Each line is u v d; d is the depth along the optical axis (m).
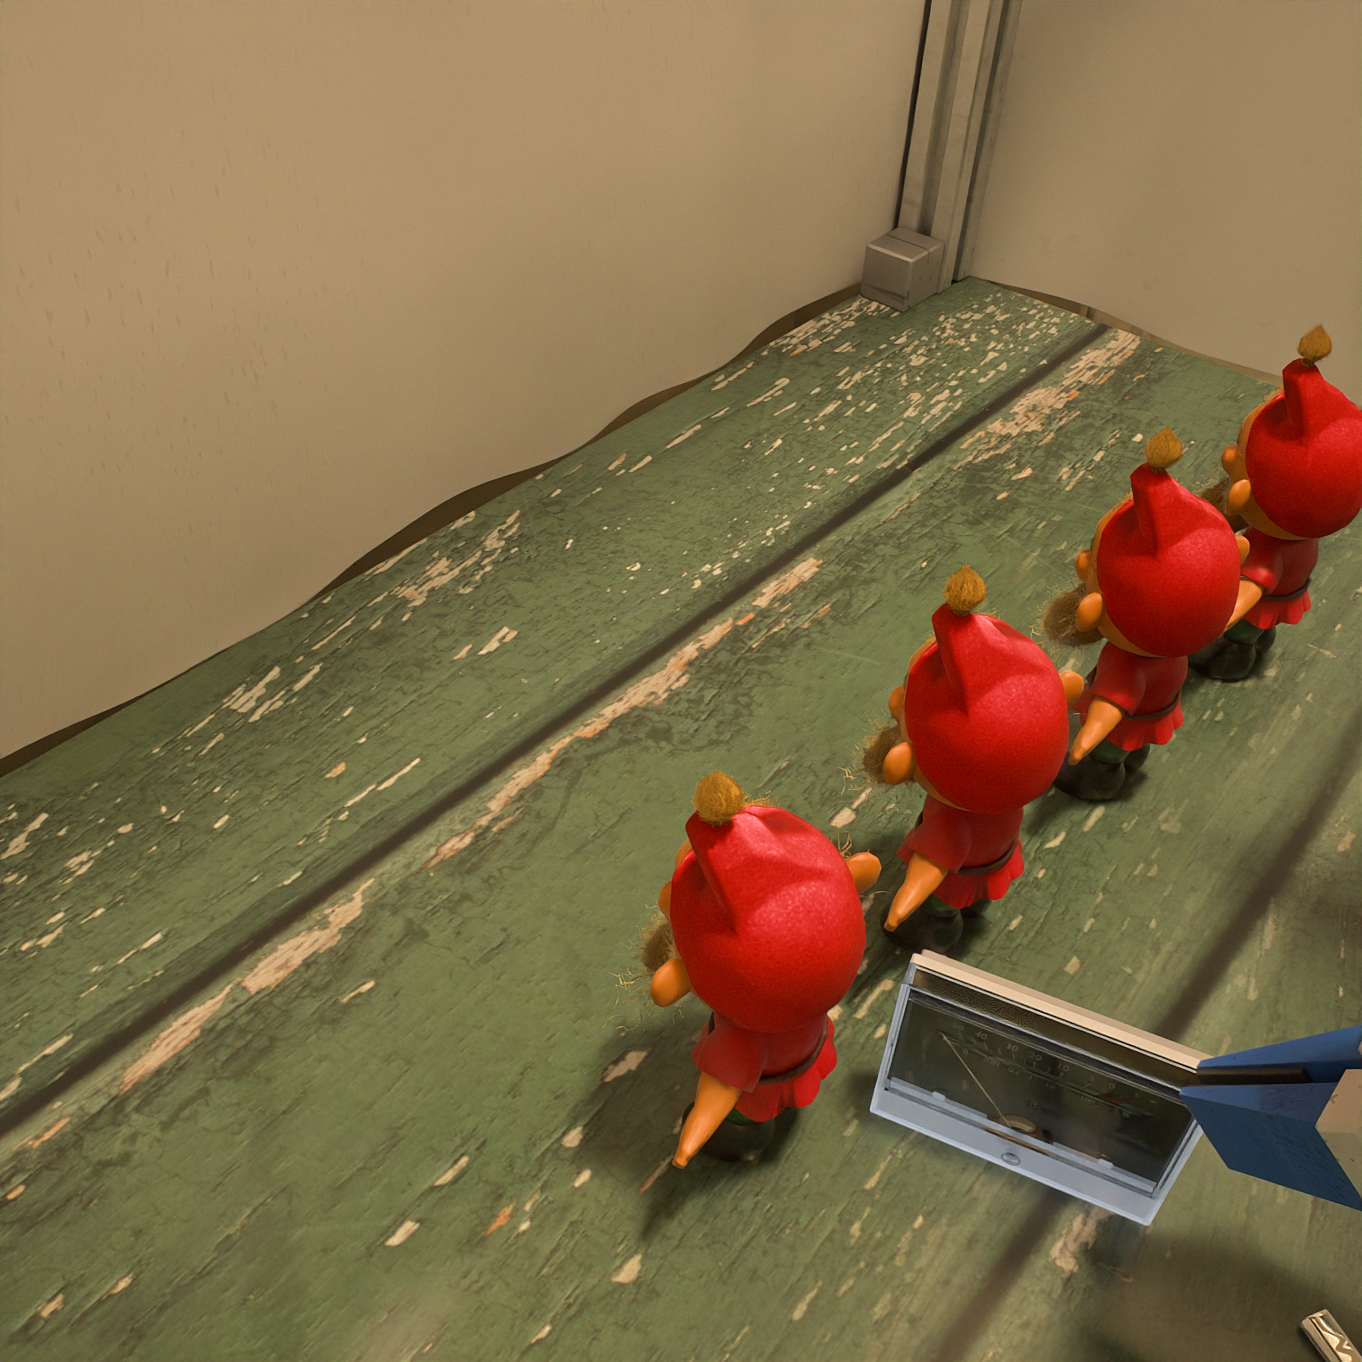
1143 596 0.459
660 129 0.672
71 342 0.469
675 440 0.735
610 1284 0.388
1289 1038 0.460
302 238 0.536
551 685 0.581
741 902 0.324
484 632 0.606
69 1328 0.373
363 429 0.611
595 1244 0.397
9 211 0.432
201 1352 0.370
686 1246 0.397
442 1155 0.416
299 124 0.513
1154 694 0.500
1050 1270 0.396
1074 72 0.802
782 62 0.728
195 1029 0.446
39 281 0.450
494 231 0.613
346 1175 0.410
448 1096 0.431
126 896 0.487
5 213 0.431
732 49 0.677
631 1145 0.421
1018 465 0.729
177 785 0.529
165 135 0.463
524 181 0.607
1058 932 0.491
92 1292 0.381
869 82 0.796
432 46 0.544
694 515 0.682
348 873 0.499
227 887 0.492
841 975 0.343
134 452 0.509
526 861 0.506
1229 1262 0.400
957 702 0.393
